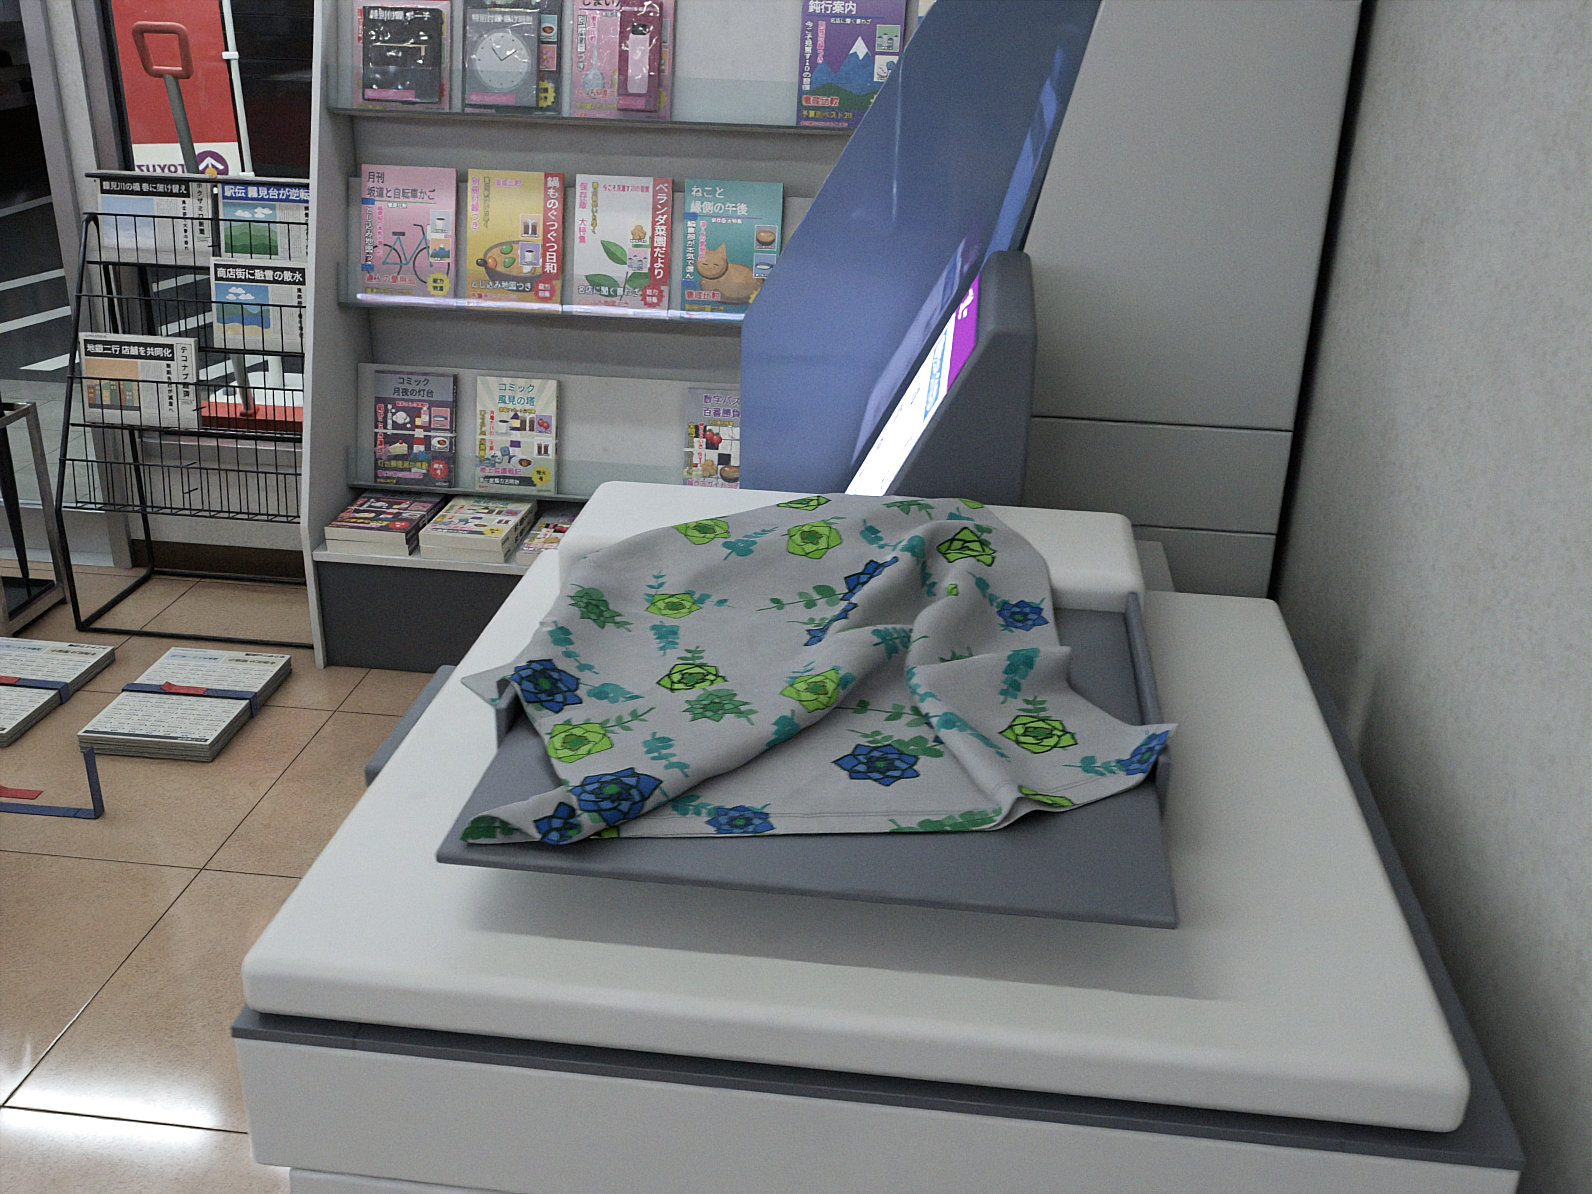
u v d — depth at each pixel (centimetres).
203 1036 232.2
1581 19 98.3
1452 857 111.4
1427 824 117.6
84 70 347.1
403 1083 84.3
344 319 342.4
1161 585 159.0
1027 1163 81.3
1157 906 82.3
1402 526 129.9
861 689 103.6
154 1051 228.9
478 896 89.0
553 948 84.7
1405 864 122.4
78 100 348.8
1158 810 91.4
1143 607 129.0
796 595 117.6
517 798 90.7
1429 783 117.9
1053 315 166.2
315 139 322.6
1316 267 161.0
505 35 321.4
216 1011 237.5
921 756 96.0
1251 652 121.5
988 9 154.8
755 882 83.6
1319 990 83.0
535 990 81.7
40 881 267.7
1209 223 160.4
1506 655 103.5
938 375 145.1
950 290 166.4
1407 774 123.6
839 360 171.0
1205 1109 80.1
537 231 334.2
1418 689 122.3
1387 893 91.6
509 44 321.6
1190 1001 81.8
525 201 333.5
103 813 288.1
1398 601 129.5
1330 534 154.8
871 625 110.8
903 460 137.0
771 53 319.2
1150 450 170.8
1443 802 114.3
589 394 346.8
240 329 350.3
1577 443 94.1
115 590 381.1
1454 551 115.8
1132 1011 81.0
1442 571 118.4
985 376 131.0
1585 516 92.1
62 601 372.9
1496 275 110.9
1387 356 138.3
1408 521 128.2
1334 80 153.6
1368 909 89.9
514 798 90.7
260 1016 85.0
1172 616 127.4
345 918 86.7
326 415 336.4
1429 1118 77.7
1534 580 99.5
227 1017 236.3
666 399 345.0
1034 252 163.8
